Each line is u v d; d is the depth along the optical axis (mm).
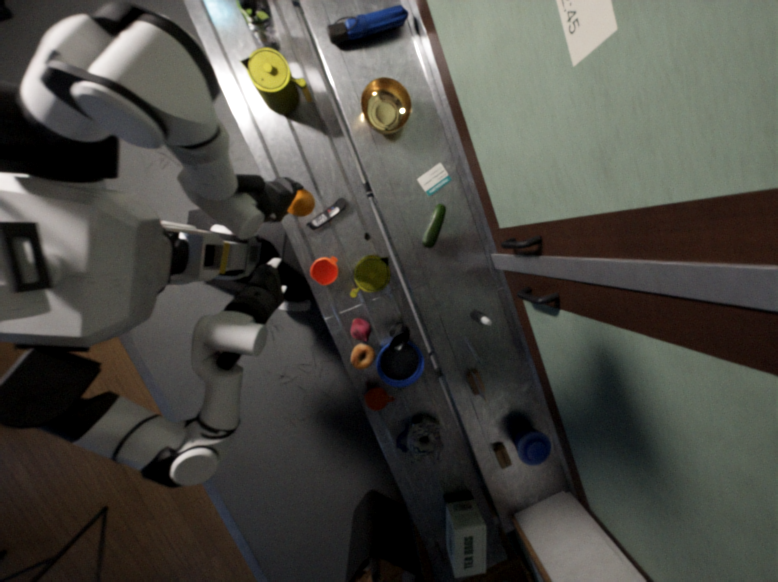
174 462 595
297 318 1904
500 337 1125
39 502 1826
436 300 1075
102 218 494
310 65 1027
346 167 1082
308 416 1988
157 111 337
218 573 2033
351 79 952
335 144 1068
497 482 1198
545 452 1119
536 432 1105
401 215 1023
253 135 1029
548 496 1238
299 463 2018
